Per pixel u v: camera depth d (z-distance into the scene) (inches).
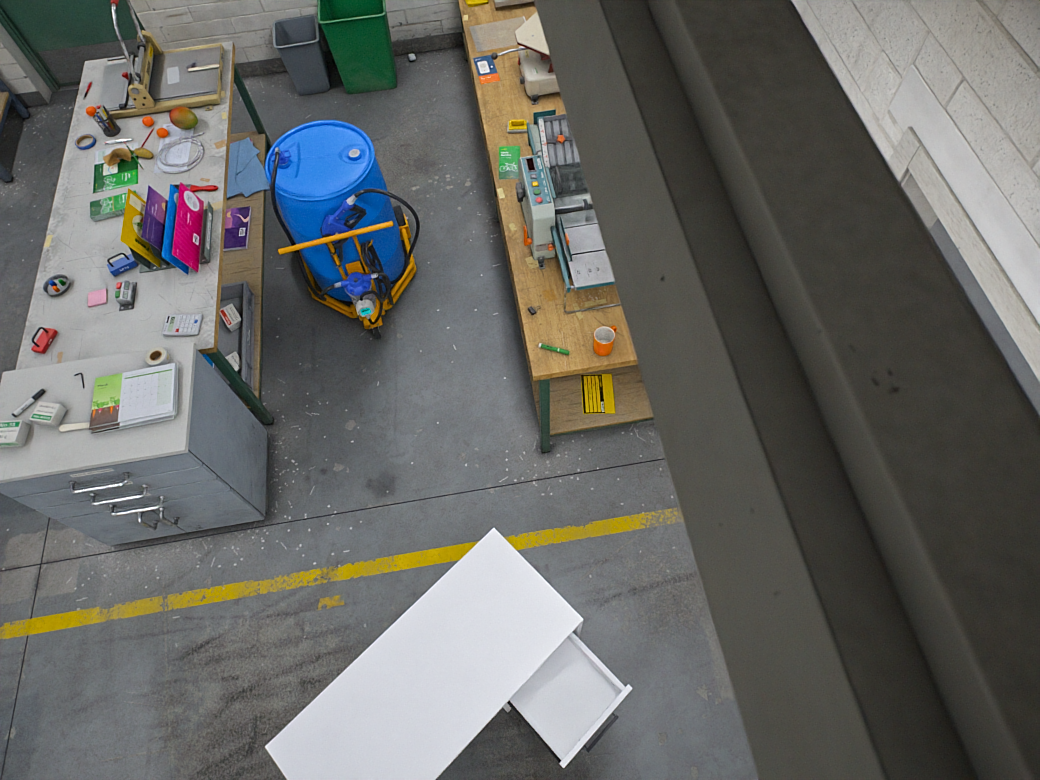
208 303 117.01
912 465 14.73
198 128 138.43
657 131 22.56
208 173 132.13
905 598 14.77
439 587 93.11
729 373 18.23
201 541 129.23
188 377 105.41
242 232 153.75
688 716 111.20
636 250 22.23
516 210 121.30
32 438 101.57
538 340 107.96
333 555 126.72
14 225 170.72
